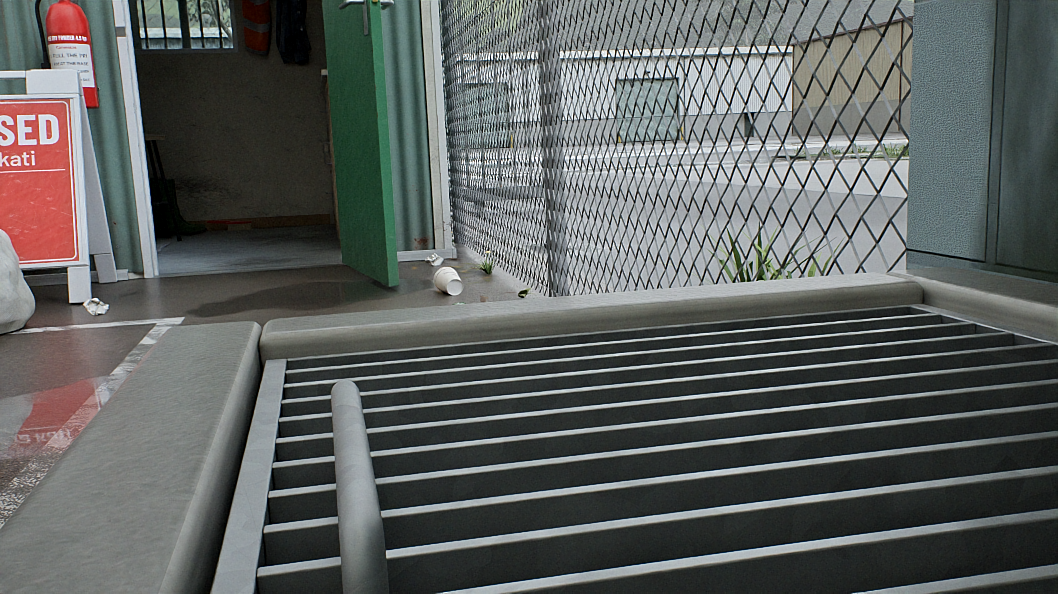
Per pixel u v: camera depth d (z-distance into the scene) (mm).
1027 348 498
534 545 284
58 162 3379
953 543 279
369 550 203
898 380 448
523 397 442
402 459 369
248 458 370
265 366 527
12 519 282
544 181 2801
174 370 464
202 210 6274
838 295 622
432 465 372
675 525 293
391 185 3310
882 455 343
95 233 3748
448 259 4177
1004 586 246
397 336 562
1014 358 497
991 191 659
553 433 384
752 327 600
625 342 550
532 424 412
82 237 3352
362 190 3588
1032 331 546
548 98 2752
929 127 719
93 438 358
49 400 2014
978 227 674
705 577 263
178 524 273
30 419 1873
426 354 557
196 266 4308
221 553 283
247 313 2992
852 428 375
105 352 2485
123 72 3821
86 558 251
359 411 293
